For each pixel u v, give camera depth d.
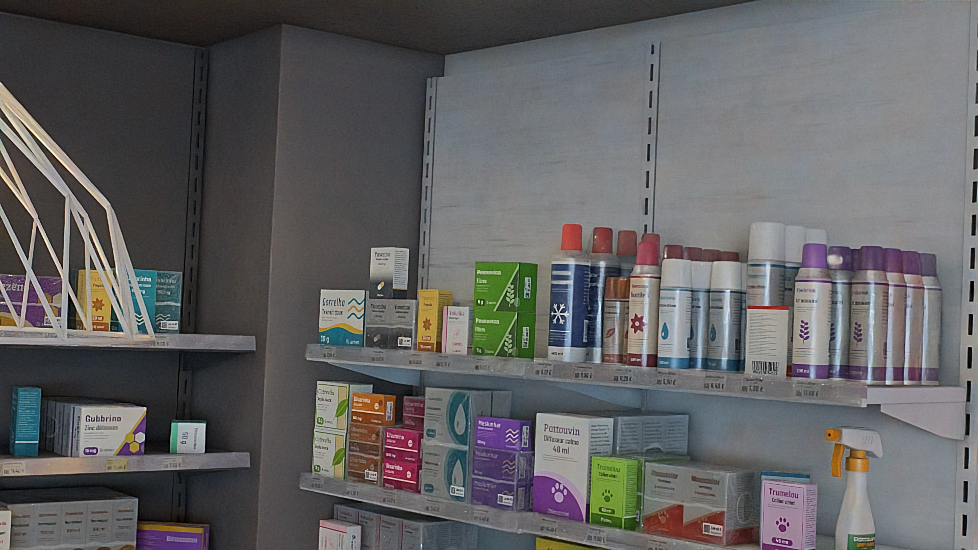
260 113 2.722
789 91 2.210
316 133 2.717
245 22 2.677
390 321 2.487
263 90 2.717
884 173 2.074
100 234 2.774
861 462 1.828
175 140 2.879
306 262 2.702
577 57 2.566
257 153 2.723
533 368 2.200
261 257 2.683
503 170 2.699
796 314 1.849
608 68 2.506
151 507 2.844
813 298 1.832
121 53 2.803
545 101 2.623
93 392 2.765
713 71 2.327
